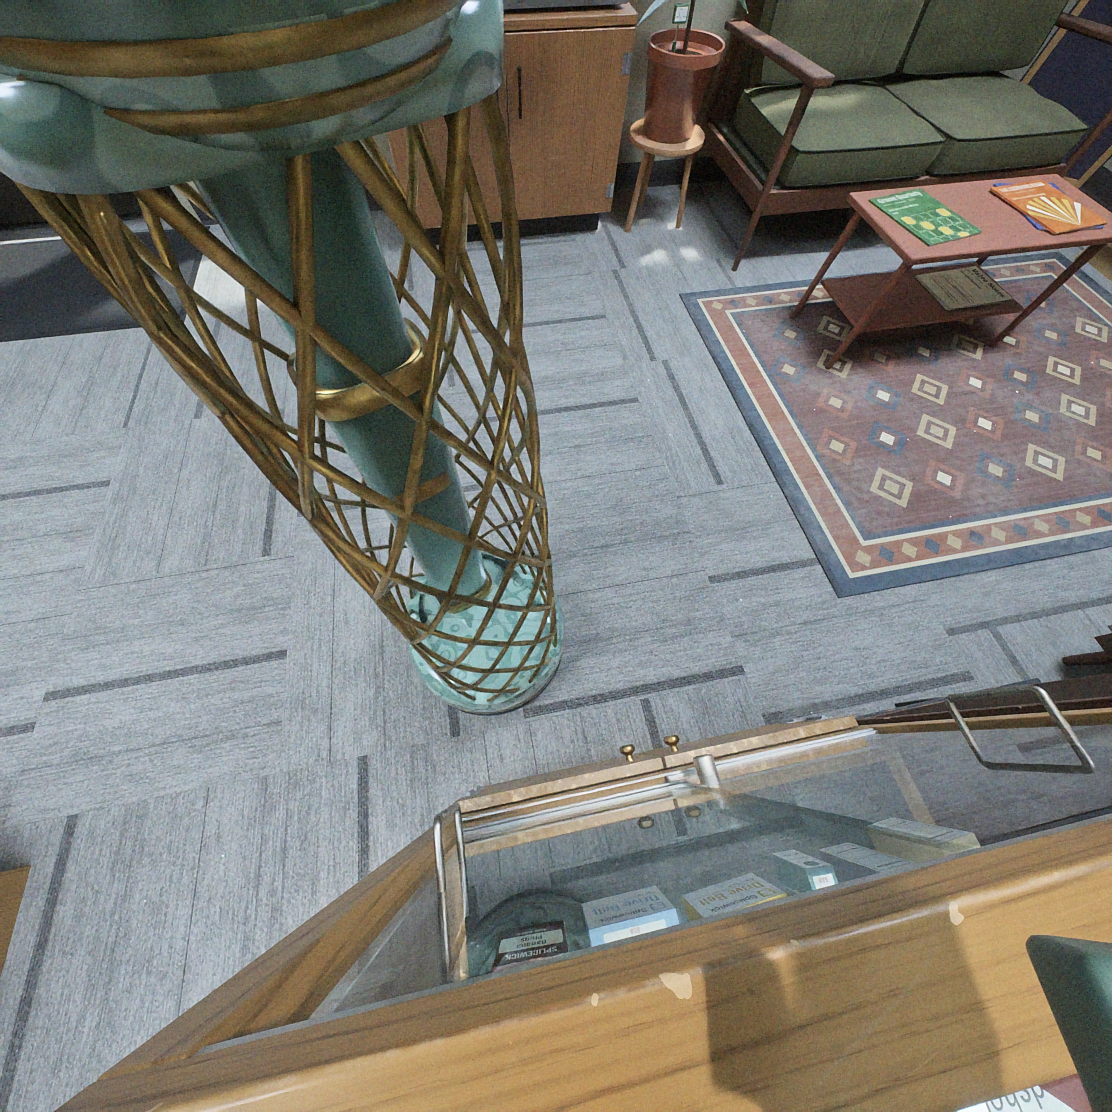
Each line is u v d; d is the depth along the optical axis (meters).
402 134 1.517
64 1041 0.789
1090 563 1.252
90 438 1.412
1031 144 1.621
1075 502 1.341
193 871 0.904
